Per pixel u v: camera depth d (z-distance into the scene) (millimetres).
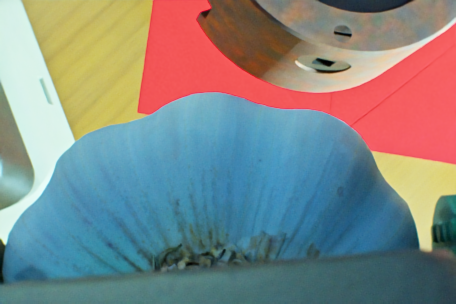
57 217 128
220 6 330
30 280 51
